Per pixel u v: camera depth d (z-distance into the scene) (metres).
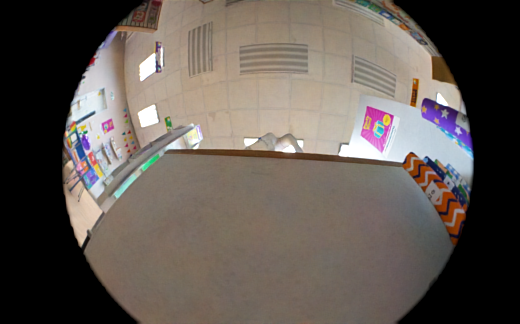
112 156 1.831
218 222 0.162
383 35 0.667
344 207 0.177
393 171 0.249
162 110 2.294
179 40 1.248
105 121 1.301
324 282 0.085
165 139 0.664
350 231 0.138
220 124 2.438
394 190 0.188
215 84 1.943
